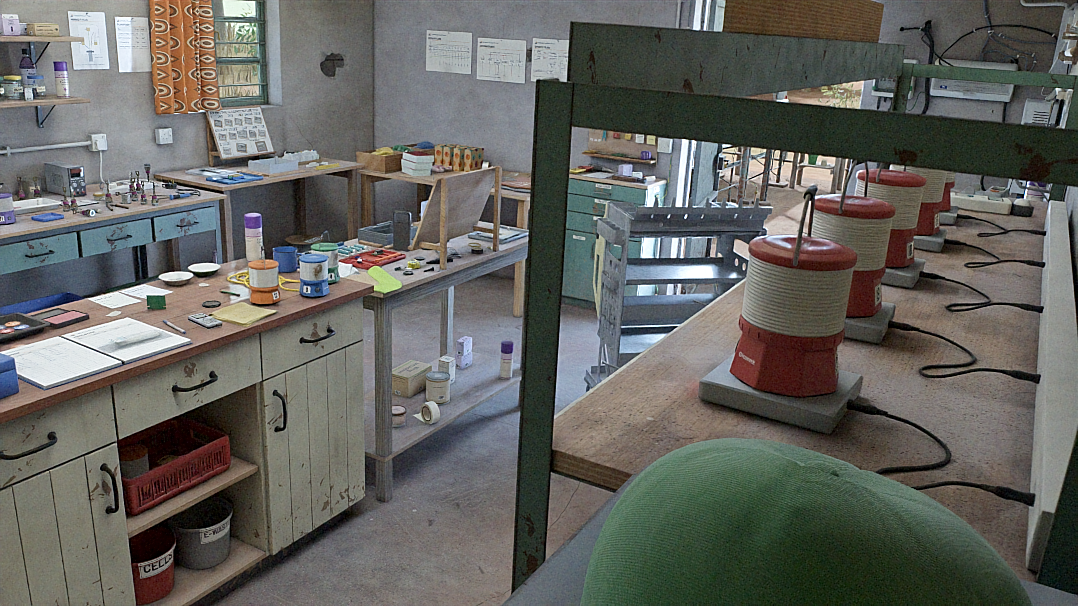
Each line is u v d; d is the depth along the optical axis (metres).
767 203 9.778
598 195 5.551
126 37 4.781
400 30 6.391
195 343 2.407
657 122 0.565
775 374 0.747
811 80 1.250
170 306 2.691
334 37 6.174
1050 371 0.772
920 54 4.711
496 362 4.314
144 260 5.133
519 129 6.090
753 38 0.975
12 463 2.015
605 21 5.576
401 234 3.609
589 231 5.648
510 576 2.979
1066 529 0.499
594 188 5.553
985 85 4.534
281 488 2.845
